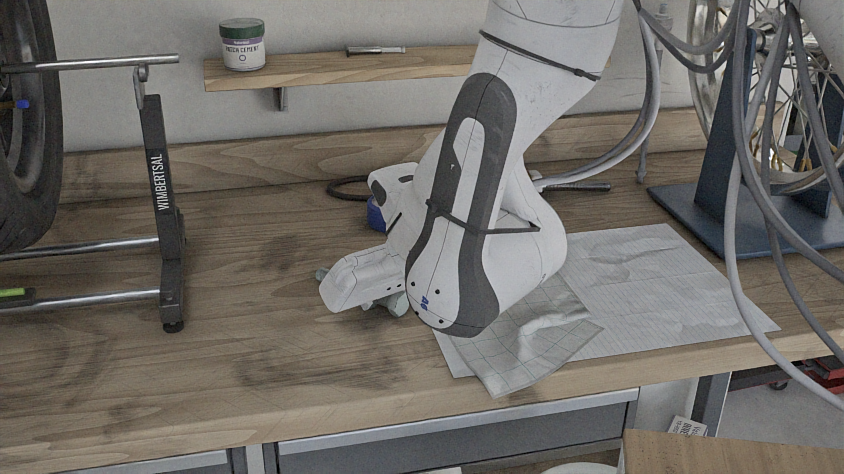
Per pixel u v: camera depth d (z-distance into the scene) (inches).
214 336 38.48
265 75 45.99
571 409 37.89
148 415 33.42
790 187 44.06
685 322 39.96
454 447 38.52
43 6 40.94
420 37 52.53
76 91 48.93
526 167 56.89
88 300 38.77
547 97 26.13
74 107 49.33
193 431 33.13
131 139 51.06
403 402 35.01
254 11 49.33
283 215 49.84
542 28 25.20
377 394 34.88
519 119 26.13
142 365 36.40
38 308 38.30
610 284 43.07
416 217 33.80
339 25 50.94
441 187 28.20
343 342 38.22
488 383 35.64
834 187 17.99
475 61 27.00
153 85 49.88
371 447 37.30
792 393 89.97
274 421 33.86
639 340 38.57
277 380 35.63
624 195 53.03
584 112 57.81
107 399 34.26
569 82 26.18
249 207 50.77
